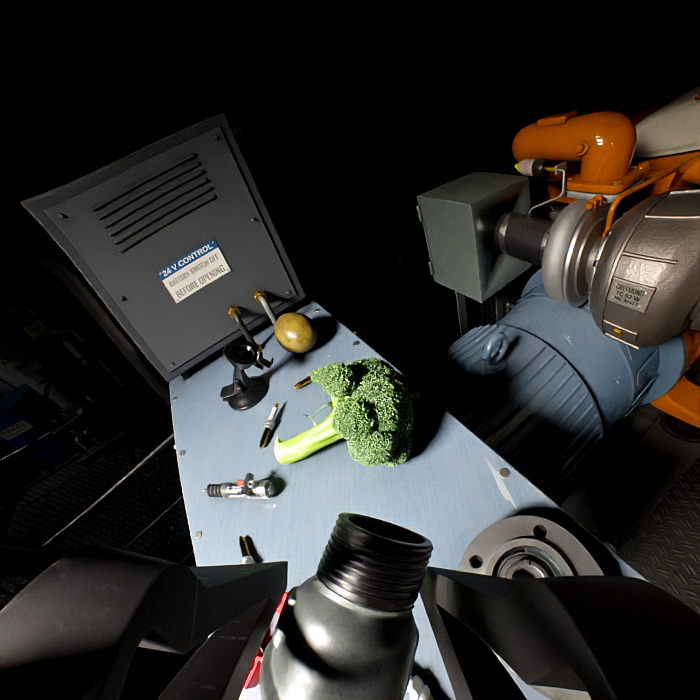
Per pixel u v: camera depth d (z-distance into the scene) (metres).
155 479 1.607
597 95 2.948
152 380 0.671
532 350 0.669
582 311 0.721
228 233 0.549
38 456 1.849
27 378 1.653
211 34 1.687
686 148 0.648
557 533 0.225
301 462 0.412
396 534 0.102
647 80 3.056
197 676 0.058
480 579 0.068
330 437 0.370
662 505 0.818
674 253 0.407
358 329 2.068
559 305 0.769
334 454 0.407
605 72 2.635
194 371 0.666
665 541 0.763
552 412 0.582
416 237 2.426
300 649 0.069
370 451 0.308
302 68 1.987
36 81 1.456
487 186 0.783
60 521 1.559
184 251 0.524
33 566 1.022
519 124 2.483
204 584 0.055
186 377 0.651
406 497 0.333
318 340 0.605
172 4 1.372
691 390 0.779
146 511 1.446
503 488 0.301
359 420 0.304
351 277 2.281
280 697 0.066
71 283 0.503
